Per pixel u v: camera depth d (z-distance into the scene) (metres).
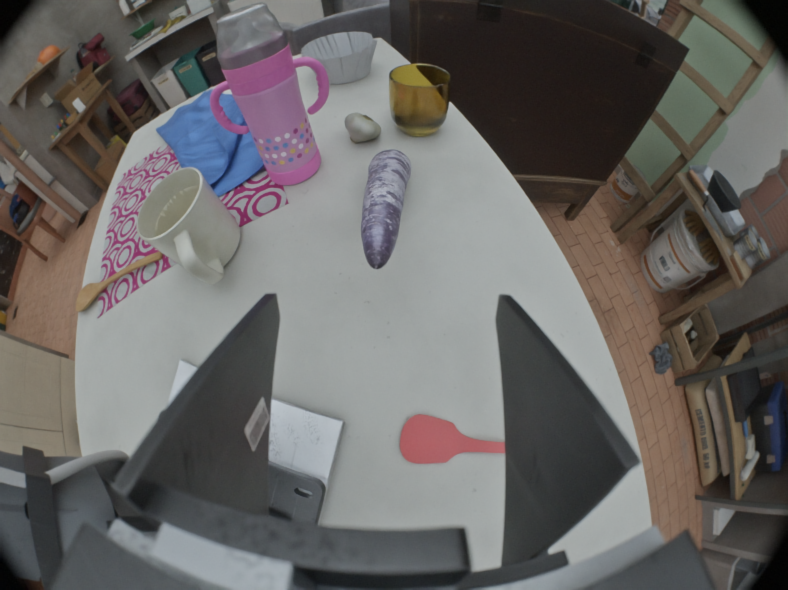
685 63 0.410
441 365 0.241
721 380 0.578
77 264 1.291
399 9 0.481
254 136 0.254
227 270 0.286
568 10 0.322
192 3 1.066
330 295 0.269
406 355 0.246
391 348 0.249
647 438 0.794
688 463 0.697
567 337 0.243
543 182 0.941
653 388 0.869
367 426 0.226
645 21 0.259
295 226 0.300
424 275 0.272
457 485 0.203
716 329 0.780
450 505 0.197
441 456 0.211
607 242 1.133
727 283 0.548
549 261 0.272
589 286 1.058
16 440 0.340
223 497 0.050
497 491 0.198
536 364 0.067
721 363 0.747
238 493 0.057
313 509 0.184
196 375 0.053
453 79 0.557
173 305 0.274
